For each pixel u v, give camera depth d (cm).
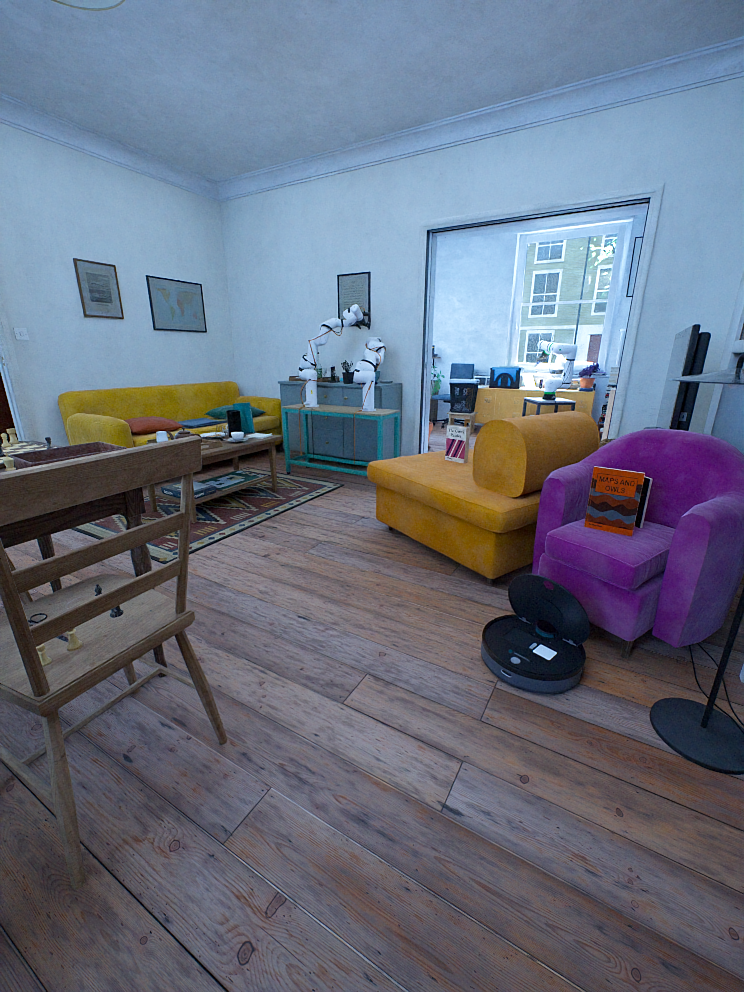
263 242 445.1
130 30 233.8
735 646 165.0
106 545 83.3
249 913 85.9
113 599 88.6
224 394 482.7
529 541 207.8
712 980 76.9
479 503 192.5
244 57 254.9
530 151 309.7
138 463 83.1
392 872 92.8
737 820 103.3
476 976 77.3
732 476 154.1
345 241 399.4
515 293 612.8
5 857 95.3
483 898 88.4
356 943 81.6
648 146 277.4
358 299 407.2
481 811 105.2
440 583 209.7
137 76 272.7
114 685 144.9
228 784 111.6
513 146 314.0
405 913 86.0
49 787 90.0
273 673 150.3
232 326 497.4
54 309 346.8
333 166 382.5
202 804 106.6
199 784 111.5
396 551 243.5
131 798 108.0
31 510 68.8
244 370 506.6
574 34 235.7
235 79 275.4
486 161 325.1
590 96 281.7
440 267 642.5
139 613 106.5
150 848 97.1
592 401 543.0
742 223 265.4
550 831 100.8
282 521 286.5
